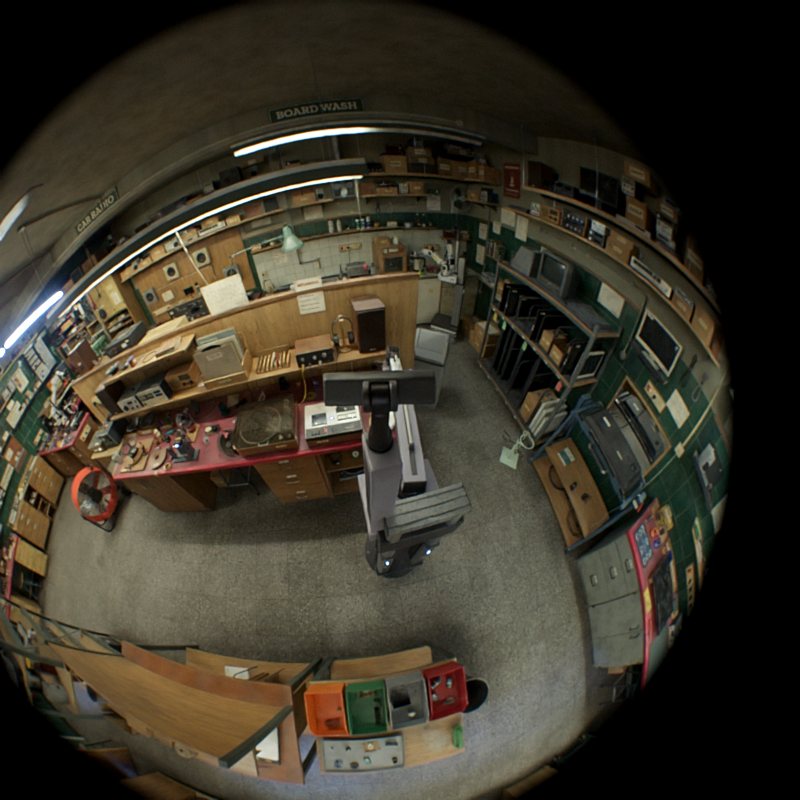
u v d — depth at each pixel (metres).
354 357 1.618
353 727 0.584
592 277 1.141
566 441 1.763
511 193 1.695
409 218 2.913
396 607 1.517
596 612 0.754
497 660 1.011
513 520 1.712
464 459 2.207
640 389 0.866
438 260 2.650
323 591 1.687
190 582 1.795
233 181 2.121
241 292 1.437
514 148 1.072
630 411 1.009
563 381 1.499
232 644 1.425
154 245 2.670
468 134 1.084
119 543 2.067
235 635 1.479
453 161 1.960
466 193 2.506
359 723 0.597
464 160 1.961
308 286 1.469
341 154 2.127
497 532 1.693
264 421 1.618
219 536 2.089
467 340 3.400
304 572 1.807
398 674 0.755
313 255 3.302
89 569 1.801
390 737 0.503
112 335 3.291
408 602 1.524
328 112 1.018
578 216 0.868
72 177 0.415
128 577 1.794
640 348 0.770
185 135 0.918
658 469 0.646
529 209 1.567
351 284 1.480
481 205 2.311
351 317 1.666
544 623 1.044
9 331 1.331
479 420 2.457
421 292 3.359
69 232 1.086
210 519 2.214
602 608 0.703
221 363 1.556
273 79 0.542
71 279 2.134
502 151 1.384
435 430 2.484
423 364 2.314
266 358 1.726
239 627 1.527
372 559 1.759
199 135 0.986
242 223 2.789
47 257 1.104
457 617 1.353
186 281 3.241
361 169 0.781
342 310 1.621
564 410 1.902
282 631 1.498
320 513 2.129
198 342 1.548
